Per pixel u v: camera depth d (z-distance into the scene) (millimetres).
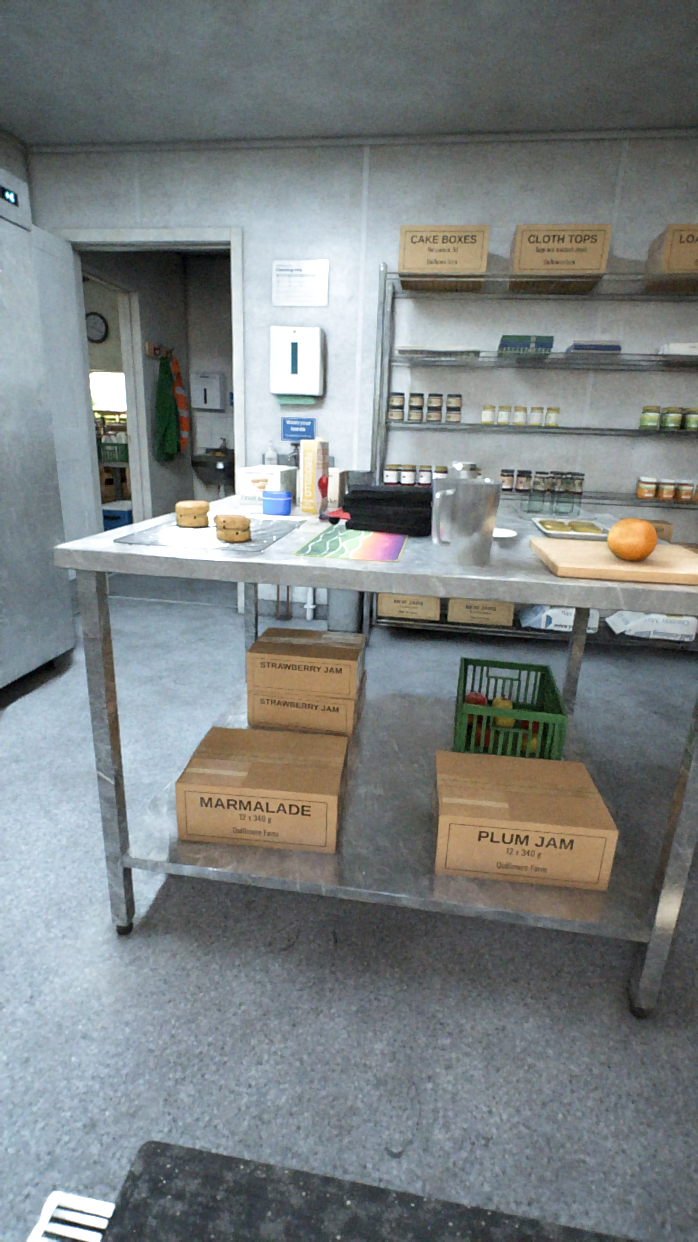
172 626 3503
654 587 956
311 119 2808
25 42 2318
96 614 1138
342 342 3254
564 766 1449
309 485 1636
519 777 1394
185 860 1303
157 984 1260
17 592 2409
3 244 2185
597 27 2108
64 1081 1068
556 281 2797
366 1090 1073
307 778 1357
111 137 3063
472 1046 1157
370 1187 933
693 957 1378
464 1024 1200
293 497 1900
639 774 2132
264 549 1050
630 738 2389
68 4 2097
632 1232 894
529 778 1392
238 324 3292
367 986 1274
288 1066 1108
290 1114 1030
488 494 1020
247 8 2082
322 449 1614
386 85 2510
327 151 3004
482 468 3335
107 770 1241
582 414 3179
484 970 1323
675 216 2867
